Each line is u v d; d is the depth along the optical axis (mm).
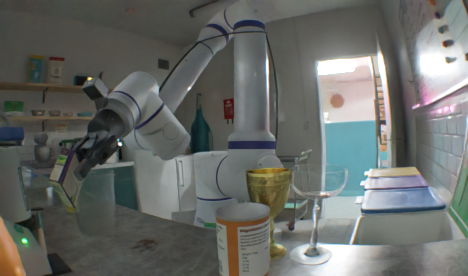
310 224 2841
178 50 4147
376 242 585
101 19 2694
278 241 463
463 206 354
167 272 352
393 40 2142
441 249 252
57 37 2337
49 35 2236
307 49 3031
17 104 1822
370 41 2539
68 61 2508
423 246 289
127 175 2585
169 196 2983
